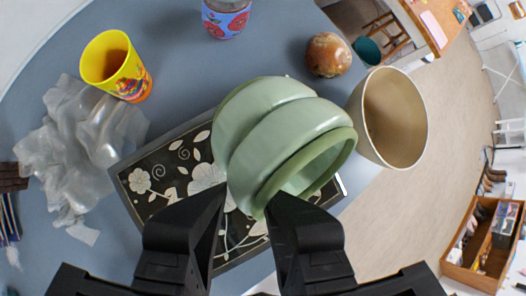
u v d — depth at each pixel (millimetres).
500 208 1295
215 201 105
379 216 1359
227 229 249
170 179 235
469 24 2045
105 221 289
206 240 101
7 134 219
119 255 291
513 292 615
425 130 316
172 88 327
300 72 382
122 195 220
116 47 227
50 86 261
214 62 345
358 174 403
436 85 1620
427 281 52
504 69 1833
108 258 284
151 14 318
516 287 608
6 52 155
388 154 364
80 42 279
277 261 98
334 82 399
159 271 55
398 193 1411
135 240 301
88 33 283
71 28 270
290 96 121
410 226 1447
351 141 136
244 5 251
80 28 277
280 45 375
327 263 64
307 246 68
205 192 110
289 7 384
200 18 341
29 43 208
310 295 54
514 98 1869
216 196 107
